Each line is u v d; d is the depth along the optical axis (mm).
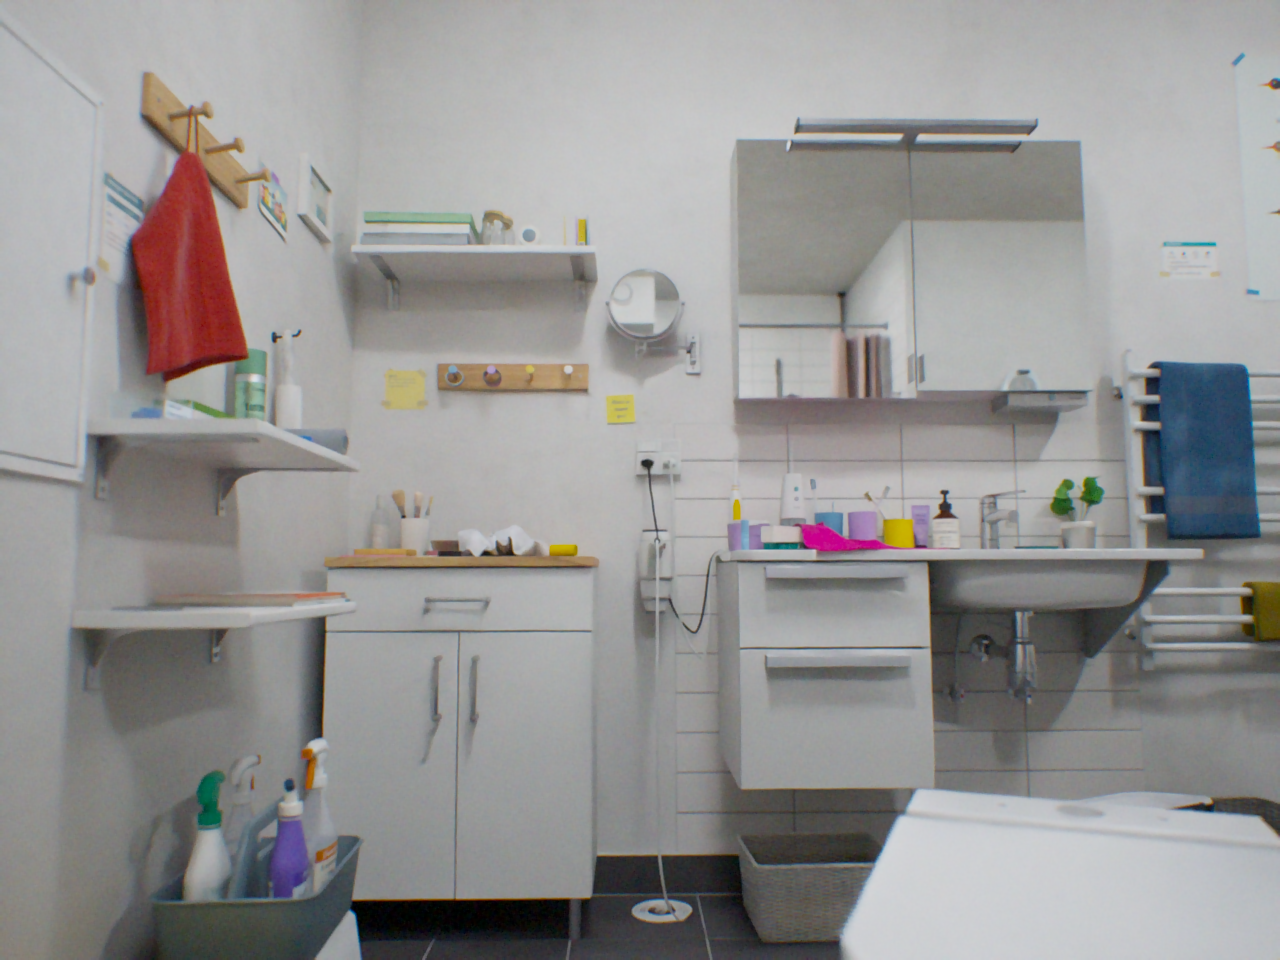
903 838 1012
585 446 2472
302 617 1428
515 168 2543
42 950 1167
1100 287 2537
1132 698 2428
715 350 2503
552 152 2549
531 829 2051
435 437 2468
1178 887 858
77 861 1241
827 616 1976
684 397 2489
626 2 2595
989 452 2485
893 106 2578
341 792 2052
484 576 2103
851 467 2475
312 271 2165
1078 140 2577
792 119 2569
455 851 2053
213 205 1459
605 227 2531
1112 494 2480
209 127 1634
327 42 2275
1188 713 2430
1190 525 2373
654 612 2336
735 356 2419
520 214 2531
